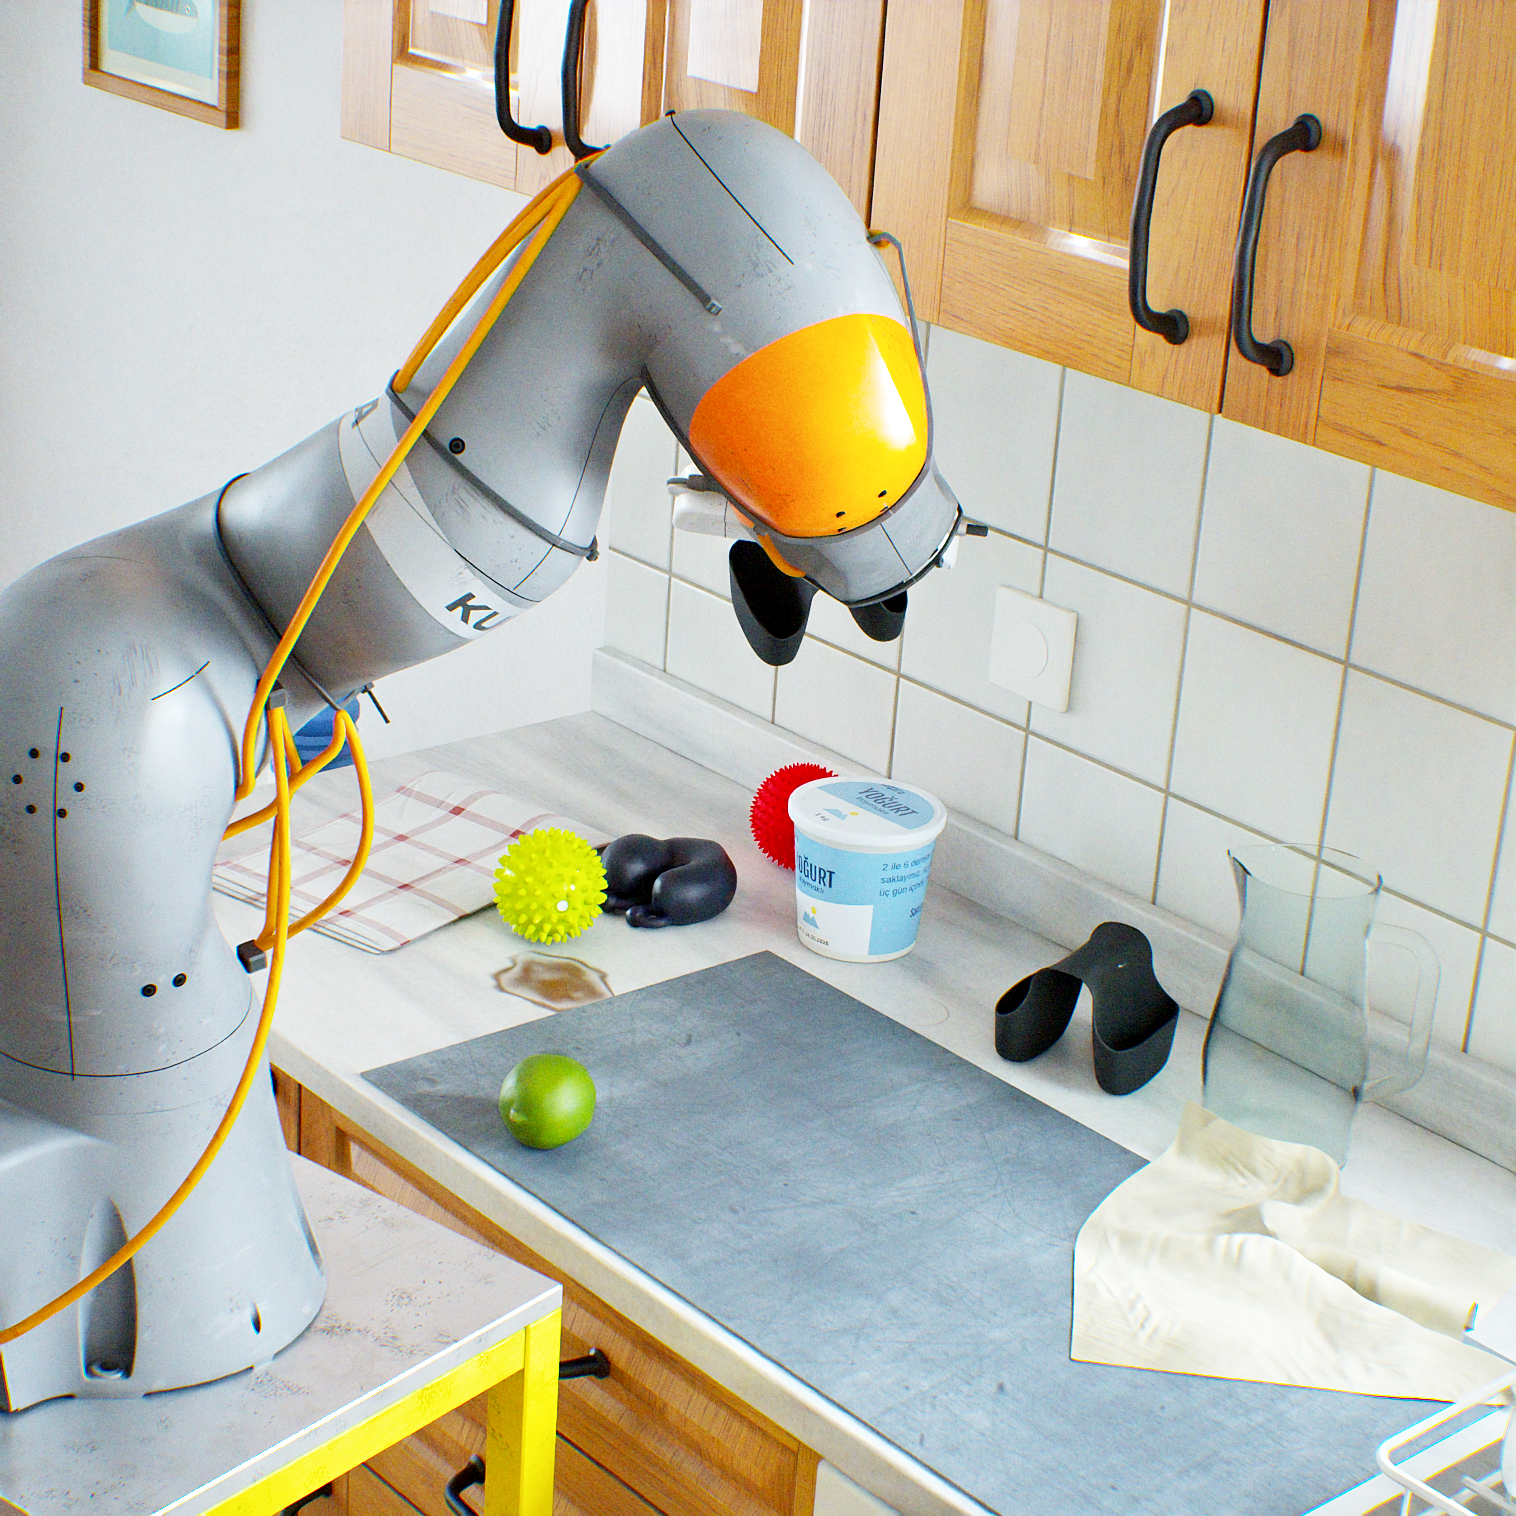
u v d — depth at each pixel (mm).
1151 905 2363
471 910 2403
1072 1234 2000
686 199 1507
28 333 3603
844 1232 1983
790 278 1493
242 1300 1723
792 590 2228
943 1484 1732
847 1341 1861
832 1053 2221
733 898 2472
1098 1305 1917
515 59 2252
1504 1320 1937
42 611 1597
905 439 1521
